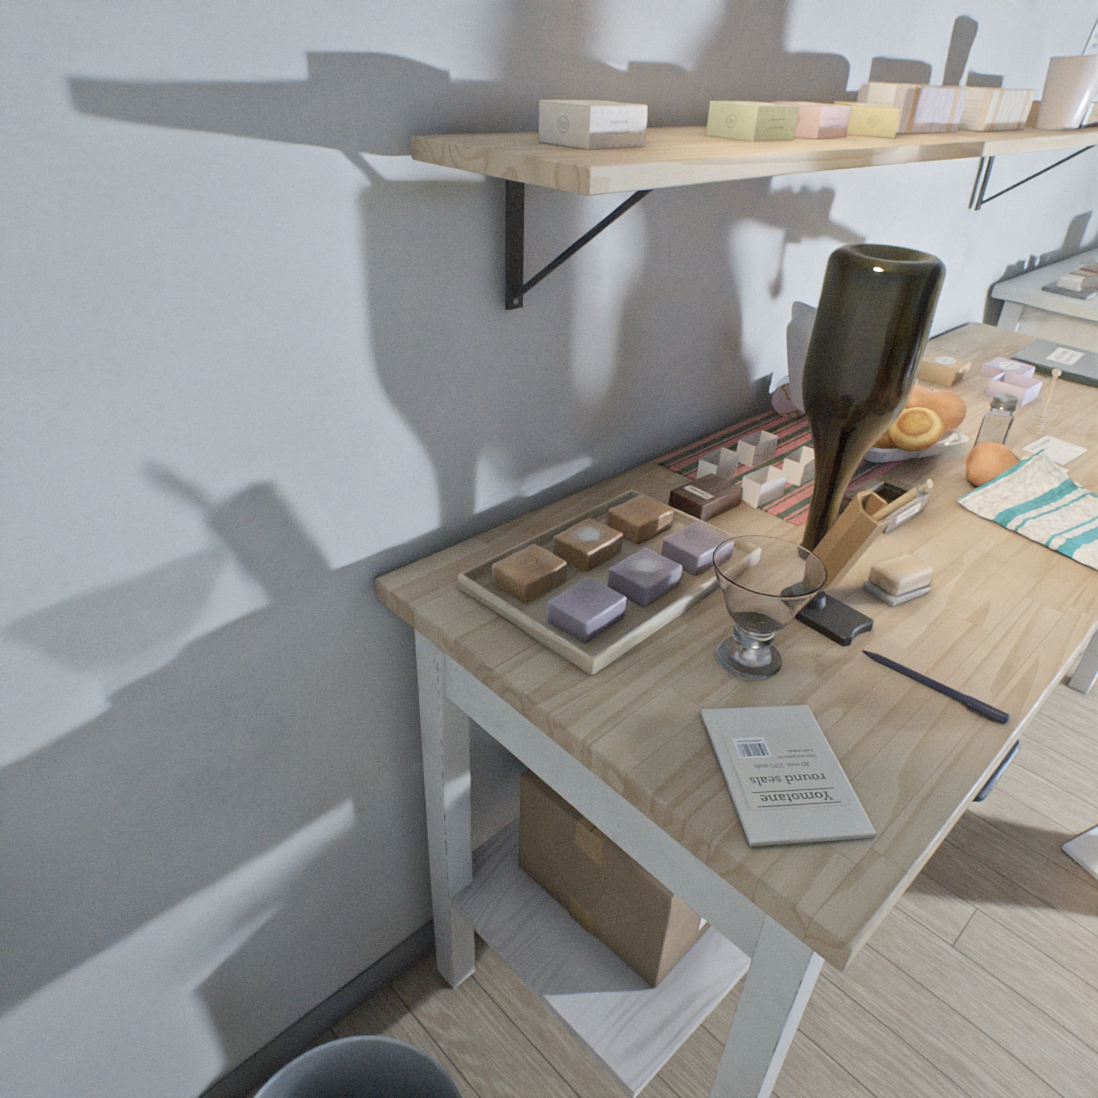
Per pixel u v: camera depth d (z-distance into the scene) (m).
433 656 0.903
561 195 0.856
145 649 0.730
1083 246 2.332
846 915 0.554
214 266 0.634
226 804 0.876
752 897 0.588
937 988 1.294
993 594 0.903
